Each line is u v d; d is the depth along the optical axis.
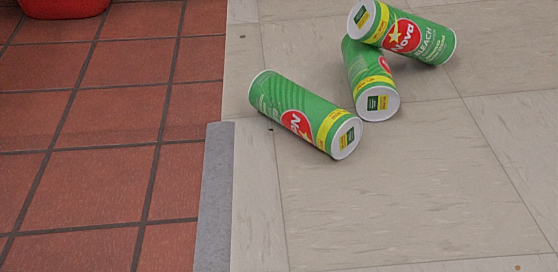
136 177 0.793
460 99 0.896
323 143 0.775
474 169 0.775
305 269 0.659
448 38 0.928
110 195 0.769
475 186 0.750
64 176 0.802
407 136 0.833
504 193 0.739
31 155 0.841
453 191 0.745
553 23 1.056
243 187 0.767
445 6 1.132
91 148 0.846
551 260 0.659
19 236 0.723
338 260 0.667
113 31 1.117
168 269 0.669
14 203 0.767
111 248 0.699
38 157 0.836
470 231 0.693
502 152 0.798
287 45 1.050
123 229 0.721
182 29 1.114
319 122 0.776
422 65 0.976
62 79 0.993
